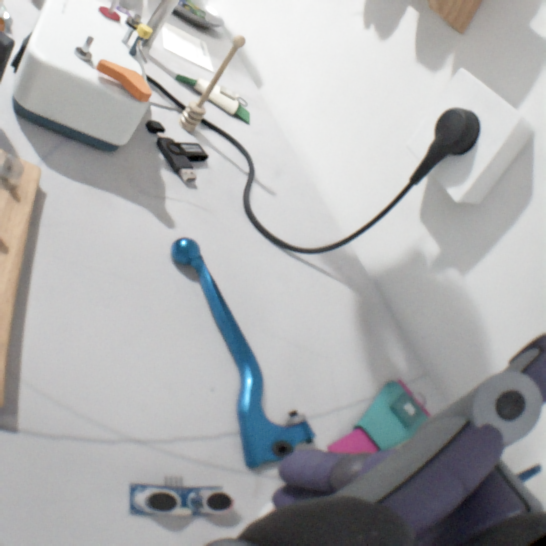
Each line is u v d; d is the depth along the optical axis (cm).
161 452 10.4
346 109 48.7
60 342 14.6
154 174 32.8
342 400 17.0
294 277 28.5
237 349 18.4
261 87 67.3
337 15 58.3
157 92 46.6
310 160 49.9
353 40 53.1
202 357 17.8
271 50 69.6
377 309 28.0
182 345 18.1
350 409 16.2
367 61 49.2
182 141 40.0
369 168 41.3
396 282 30.6
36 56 27.8
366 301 28.7
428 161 29.0
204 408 14.1
